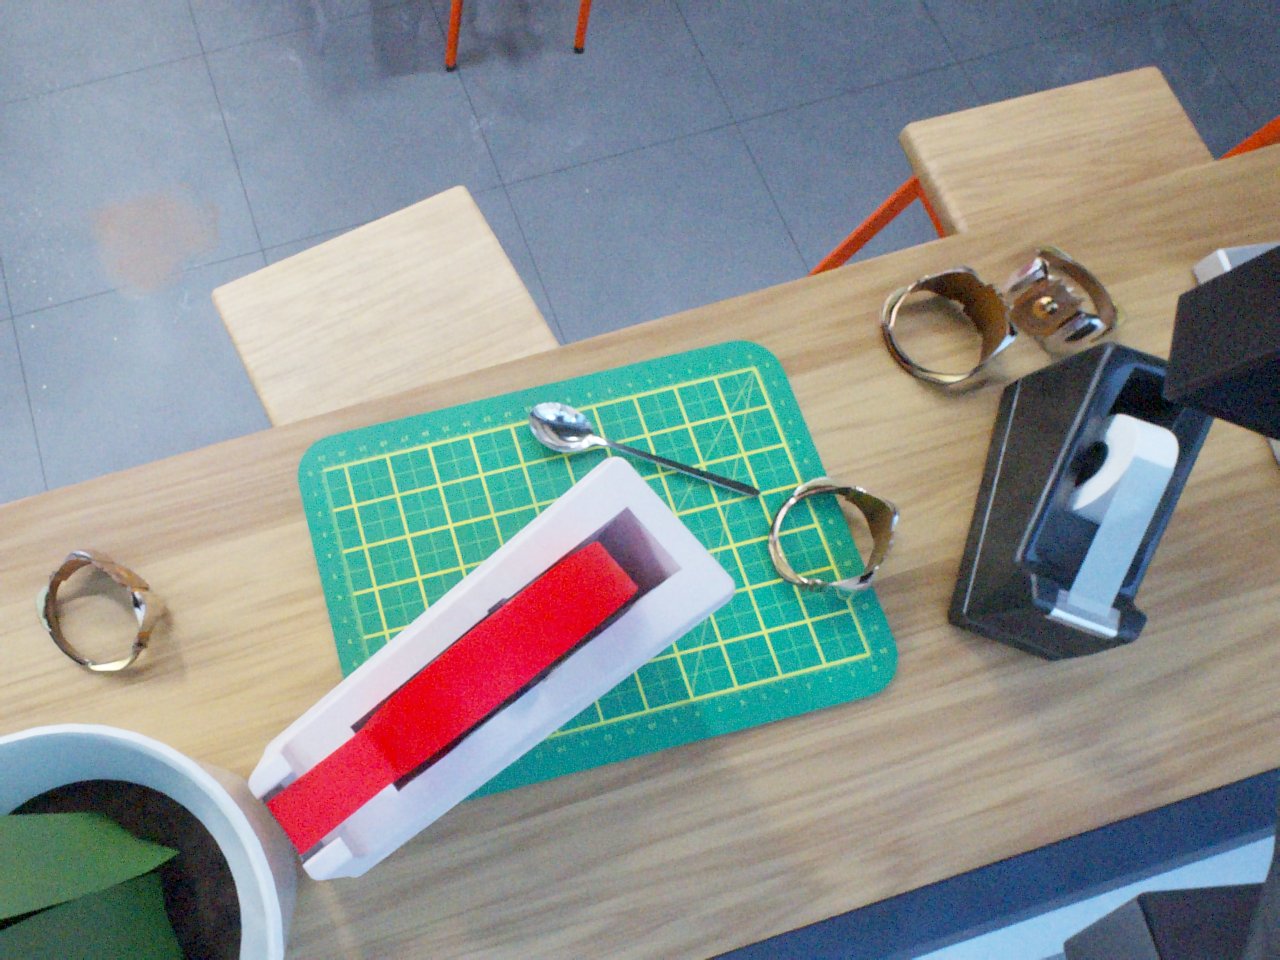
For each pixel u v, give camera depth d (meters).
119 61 1.774
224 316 0.766
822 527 0.399
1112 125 0.804
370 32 1.785
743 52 1.757
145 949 0.227
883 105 1.717
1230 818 0.732
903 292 0.421
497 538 0.400
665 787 0.371
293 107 1.736
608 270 1.625
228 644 0.391
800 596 0.390
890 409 0.417
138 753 0.251
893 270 0.438
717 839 0.365
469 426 0.415
